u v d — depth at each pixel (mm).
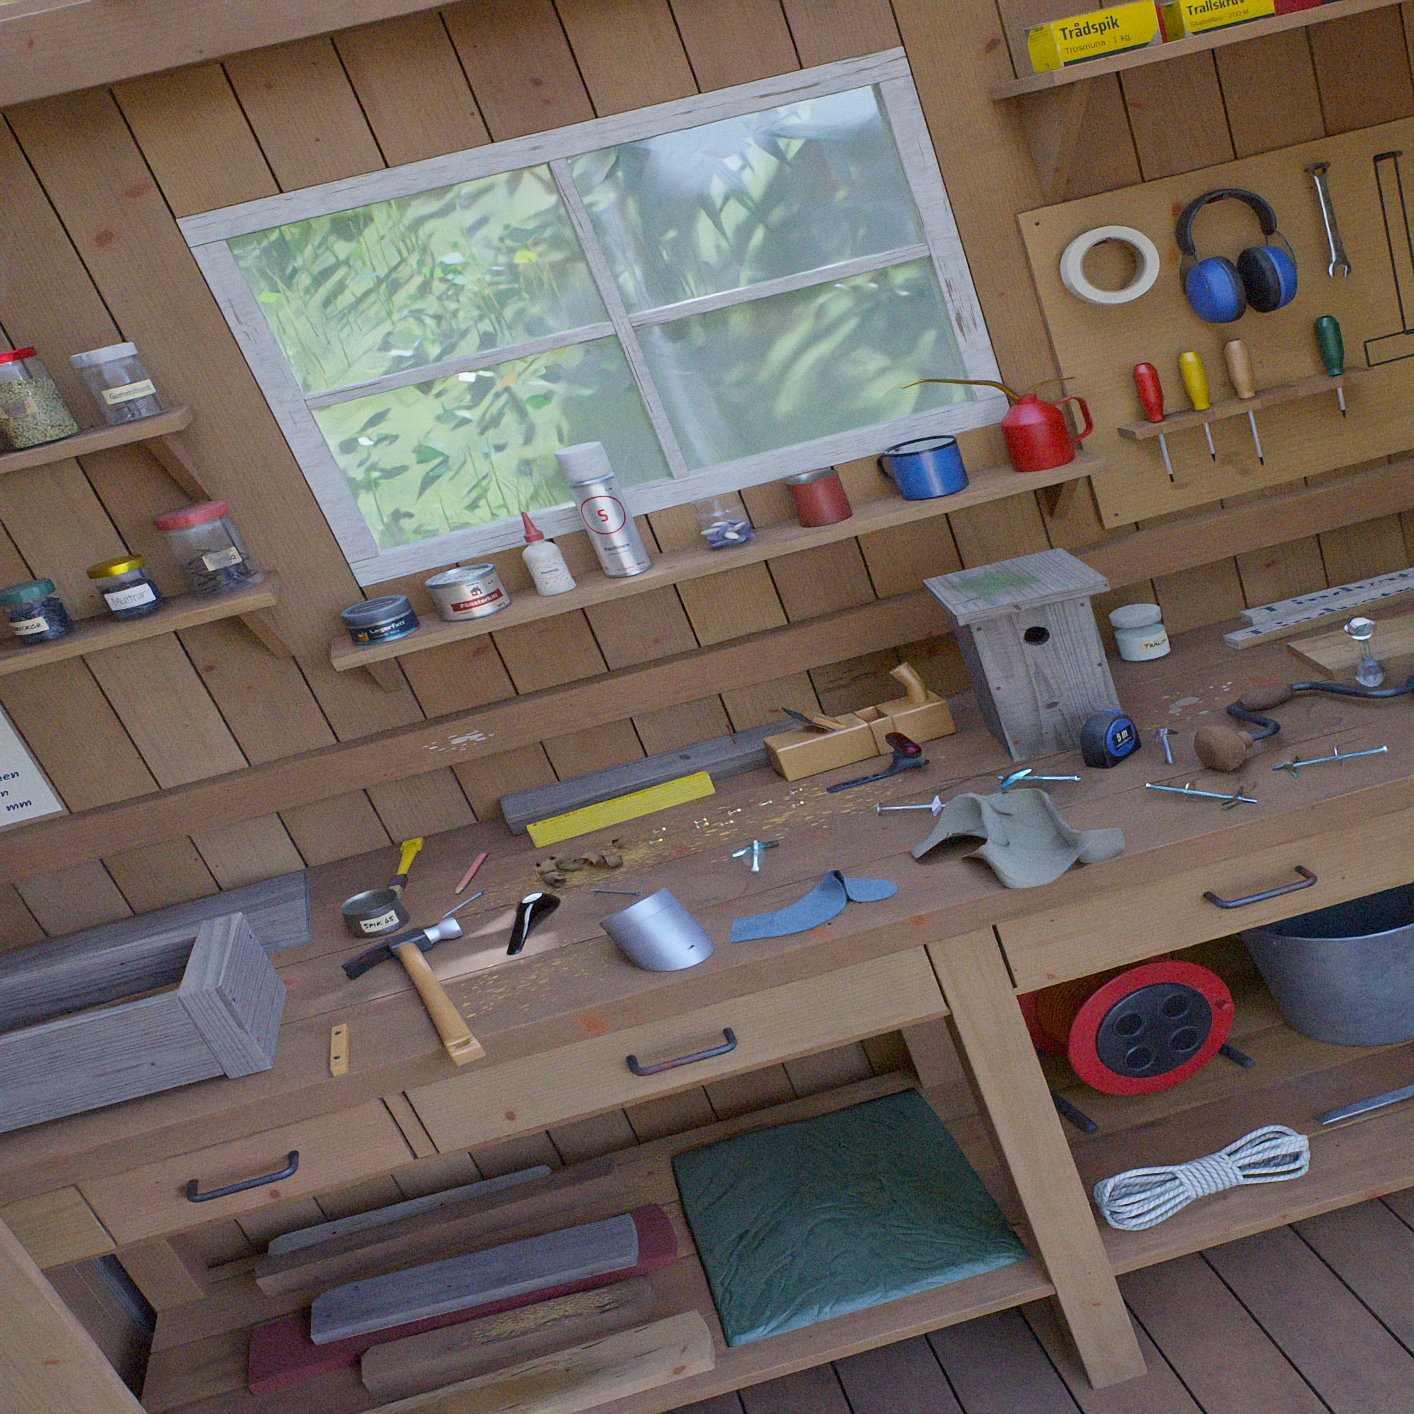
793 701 2249
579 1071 1699
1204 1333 2065
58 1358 1590
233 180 1870
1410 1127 2061
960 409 2130
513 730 2144
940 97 1973
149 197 1862
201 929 1778
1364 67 2047
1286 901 1774
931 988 1736
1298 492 2236
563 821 2082
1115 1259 1956
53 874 2157
